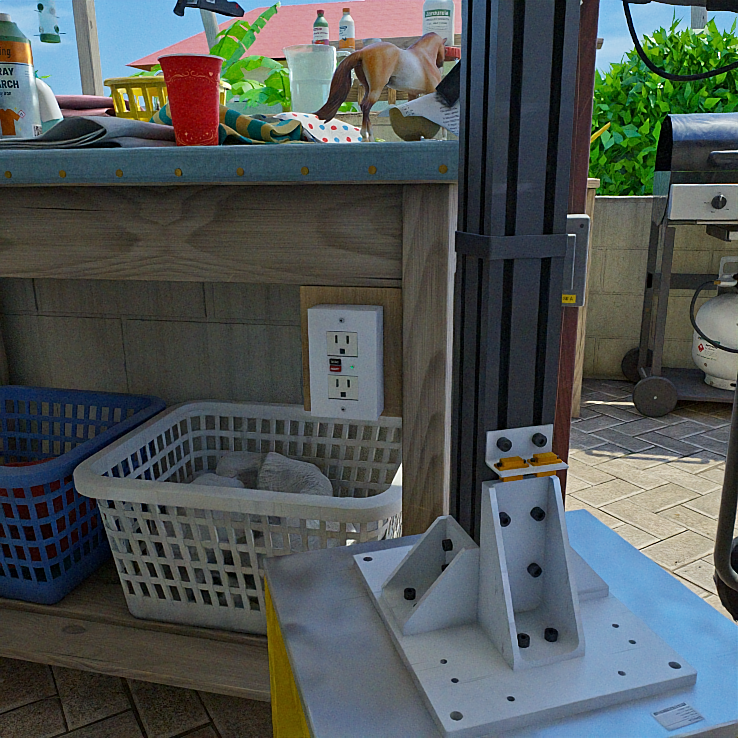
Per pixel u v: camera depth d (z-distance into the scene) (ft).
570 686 1.679
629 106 26.529
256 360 4.758
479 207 1.690
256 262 2.654
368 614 2.018
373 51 2.875
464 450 1.907
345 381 2.565
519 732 1.586
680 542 5.510
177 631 3.634
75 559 4.111
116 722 3.750
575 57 1.595
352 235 2.540
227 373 4.835
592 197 7.643
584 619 1.931
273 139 3.209
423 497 2.711
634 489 6.446
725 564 4.189
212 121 2.908
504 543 1.859
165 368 4.940
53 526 3.657
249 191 2.587
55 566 4.061
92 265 2.821
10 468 3.448
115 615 3.726
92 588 3.974
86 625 3.646
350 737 1.577
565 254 1.708
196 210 2.656
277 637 2.165
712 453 7.253
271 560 2.308
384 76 2.910
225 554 3.629
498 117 1.580
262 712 3.806
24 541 3.635
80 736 3.659
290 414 4.331
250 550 3.315
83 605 3.817
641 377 9.116
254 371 4.783
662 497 6.279
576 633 1.782
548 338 1.761
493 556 1.786
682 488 6.456
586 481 6.644
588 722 1.613
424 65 3.069
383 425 4.212
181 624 3.646
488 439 1.779
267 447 4.912
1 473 3.406
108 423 4.638
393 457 4.706
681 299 9.378
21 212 2.834
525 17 1.540
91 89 10.303
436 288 2.486
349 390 2.570
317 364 2.573
